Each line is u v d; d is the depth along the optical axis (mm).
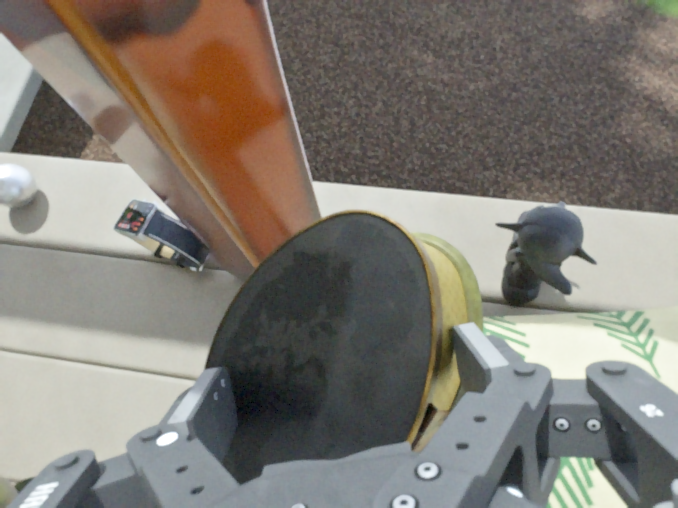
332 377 145
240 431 160
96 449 386
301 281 155
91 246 453
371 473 88
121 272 440
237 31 174
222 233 263
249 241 271
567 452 108
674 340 324
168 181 226
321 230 153
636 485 97
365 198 447
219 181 214
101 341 418
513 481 93
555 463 109
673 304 388
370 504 80
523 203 432
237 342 165
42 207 473
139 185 473
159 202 464
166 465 92
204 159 196
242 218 250
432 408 138
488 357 126
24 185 450
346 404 142
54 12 118
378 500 68
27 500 98
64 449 388
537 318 343
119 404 397
